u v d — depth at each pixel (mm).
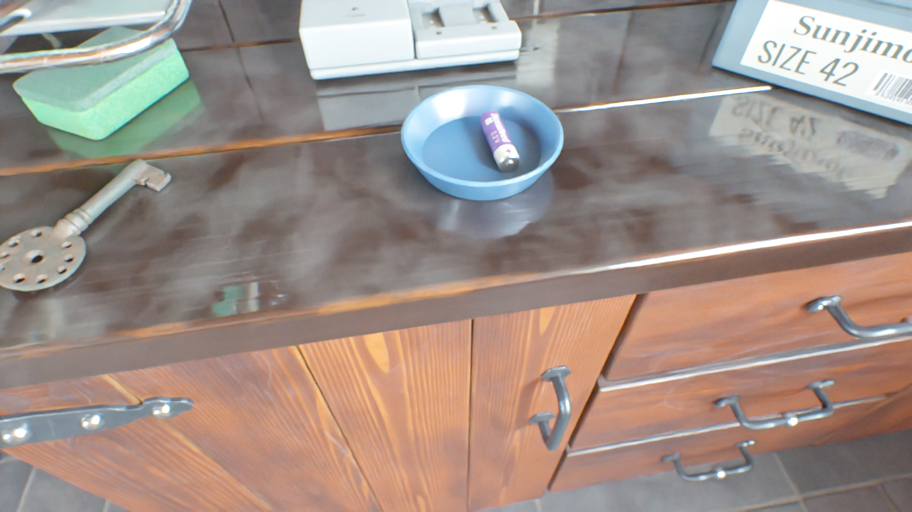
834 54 351
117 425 360
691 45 430
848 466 897
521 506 862
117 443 390
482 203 308
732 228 292
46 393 320
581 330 376
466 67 412
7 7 223
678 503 861
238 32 457
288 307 261
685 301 368
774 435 717
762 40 372
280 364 341
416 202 310
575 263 277
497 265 277
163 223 301
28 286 264
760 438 717
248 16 477
